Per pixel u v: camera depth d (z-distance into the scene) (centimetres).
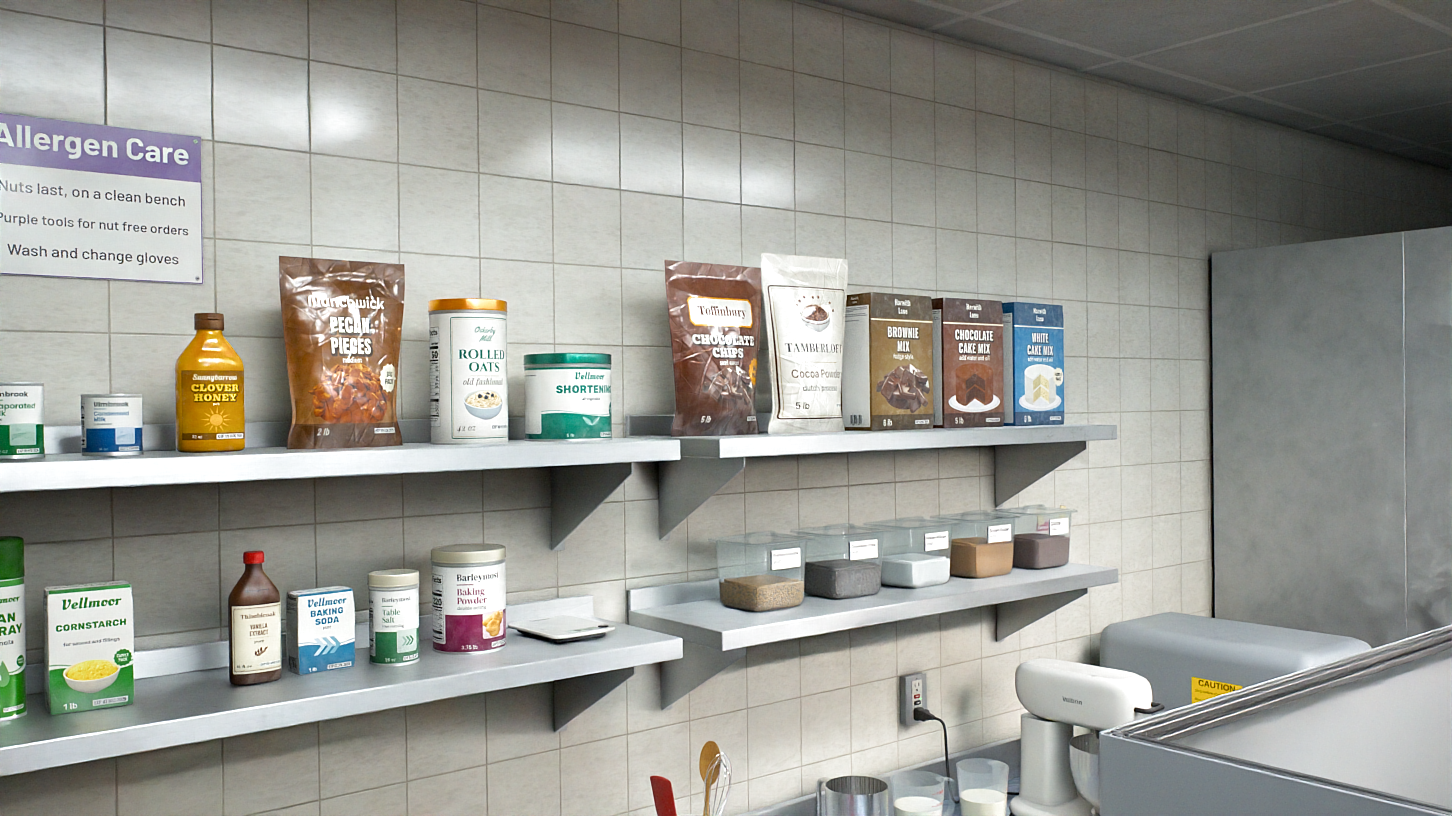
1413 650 225.4
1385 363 325.4
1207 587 365.6
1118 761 166.0
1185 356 358.3
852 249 273.3
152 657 180.7
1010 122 308.1
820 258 247.8
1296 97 357.1
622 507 234.7
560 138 226.2
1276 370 349.1
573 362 203.4
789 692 261.3
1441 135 411.8
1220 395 362.7
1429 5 274.3
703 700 246.8
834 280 249.1
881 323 252.1
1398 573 323.6
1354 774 216.8
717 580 247.1
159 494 182.8
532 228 222.5
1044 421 286.6
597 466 211.7
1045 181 317.0
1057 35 293.5
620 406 234.4
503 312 197.6
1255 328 353.9
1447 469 313.7
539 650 197.1
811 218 265.5
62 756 147.8
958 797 291.3
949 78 293.7
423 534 209.2
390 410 188.7
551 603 223.0
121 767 179.5
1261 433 352.9
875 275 277.8
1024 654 311.2
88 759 149.5
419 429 207.0
